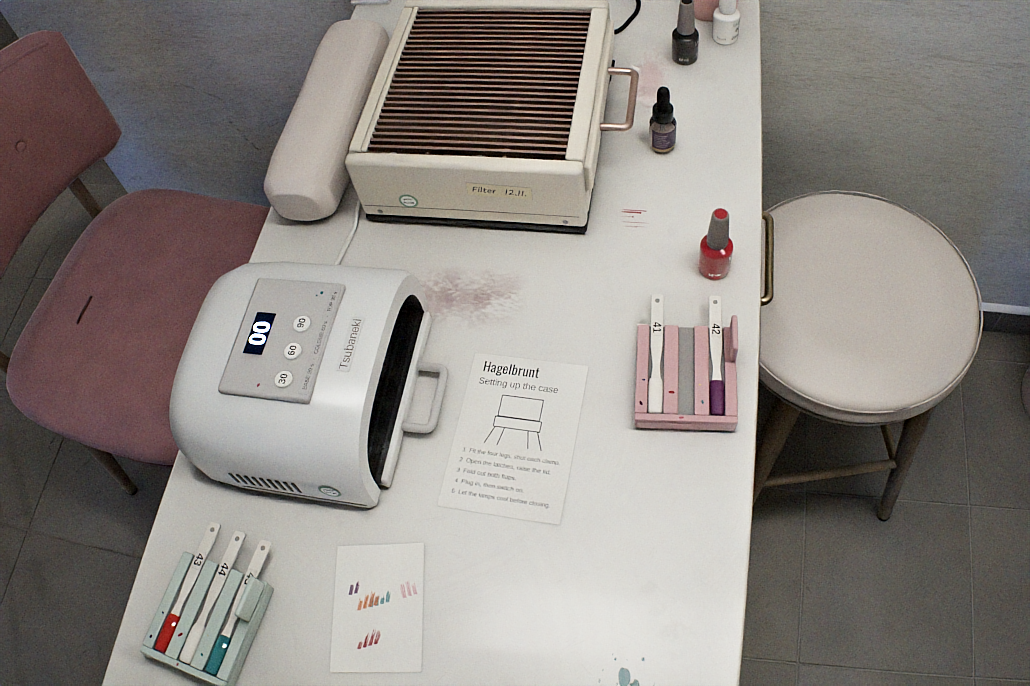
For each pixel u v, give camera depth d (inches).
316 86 35.22
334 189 33.40
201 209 51.41
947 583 51.31
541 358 29.96
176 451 43.65
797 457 57.42
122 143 60.29
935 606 50.71
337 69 35.56
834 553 53.62
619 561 25.90
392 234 33.77
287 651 25.79
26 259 77.90
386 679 24.97
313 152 33.13
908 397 36.90
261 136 57.07
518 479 27.74
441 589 26.22
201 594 26.24
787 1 40.00
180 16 48.13
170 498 29.10
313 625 26.13
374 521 27.69
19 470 65.58
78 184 51.65
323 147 33.29
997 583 50.68
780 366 38.61
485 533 26.97
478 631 25.38
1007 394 57.21
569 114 30.81
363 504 27.48
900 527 53.75
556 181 29.90
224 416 26.45
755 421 27.65
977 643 49.01
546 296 31.25
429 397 29.78
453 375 30.10
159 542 28.28
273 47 49.39
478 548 26.75
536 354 30.07
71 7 48.52
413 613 25.88
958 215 50.57
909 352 37.55
